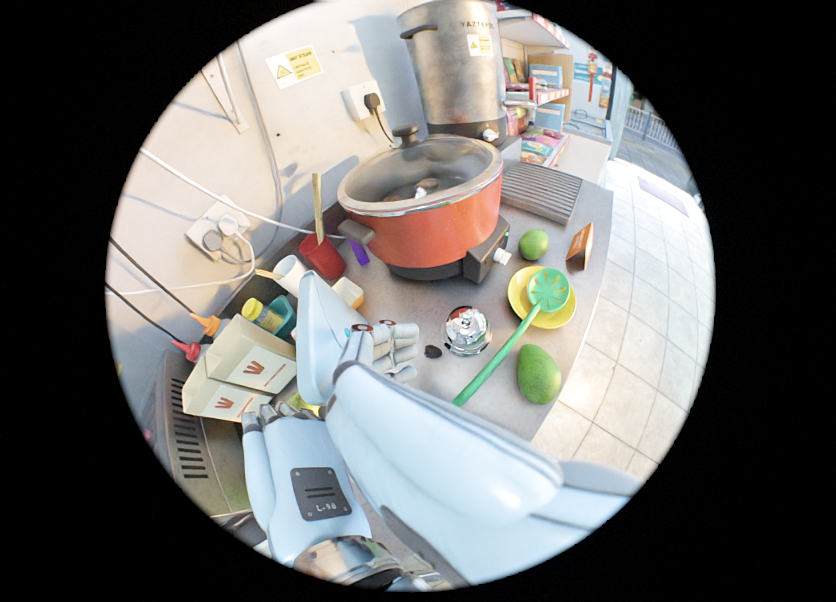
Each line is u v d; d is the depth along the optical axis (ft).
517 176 1.558
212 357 0.734
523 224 1.300
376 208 0.717
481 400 0.791
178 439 0.441
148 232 0.557
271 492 0.218
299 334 0.589
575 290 0.933
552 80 1.761
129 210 0.396
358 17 0.621
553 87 1.707
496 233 0.968
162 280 0.731
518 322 0.941
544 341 0.849
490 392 0.799
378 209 0.709
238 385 0.797
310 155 1.179
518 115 2.524
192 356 0.768
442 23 0.566
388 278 1.326
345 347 0.338
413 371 0.599
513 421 0.699
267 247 1.219
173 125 0.399
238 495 0.480
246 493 0.530
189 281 0.903
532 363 0.677
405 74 1.219
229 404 0.756
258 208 1.106
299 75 0.753
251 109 0.707
